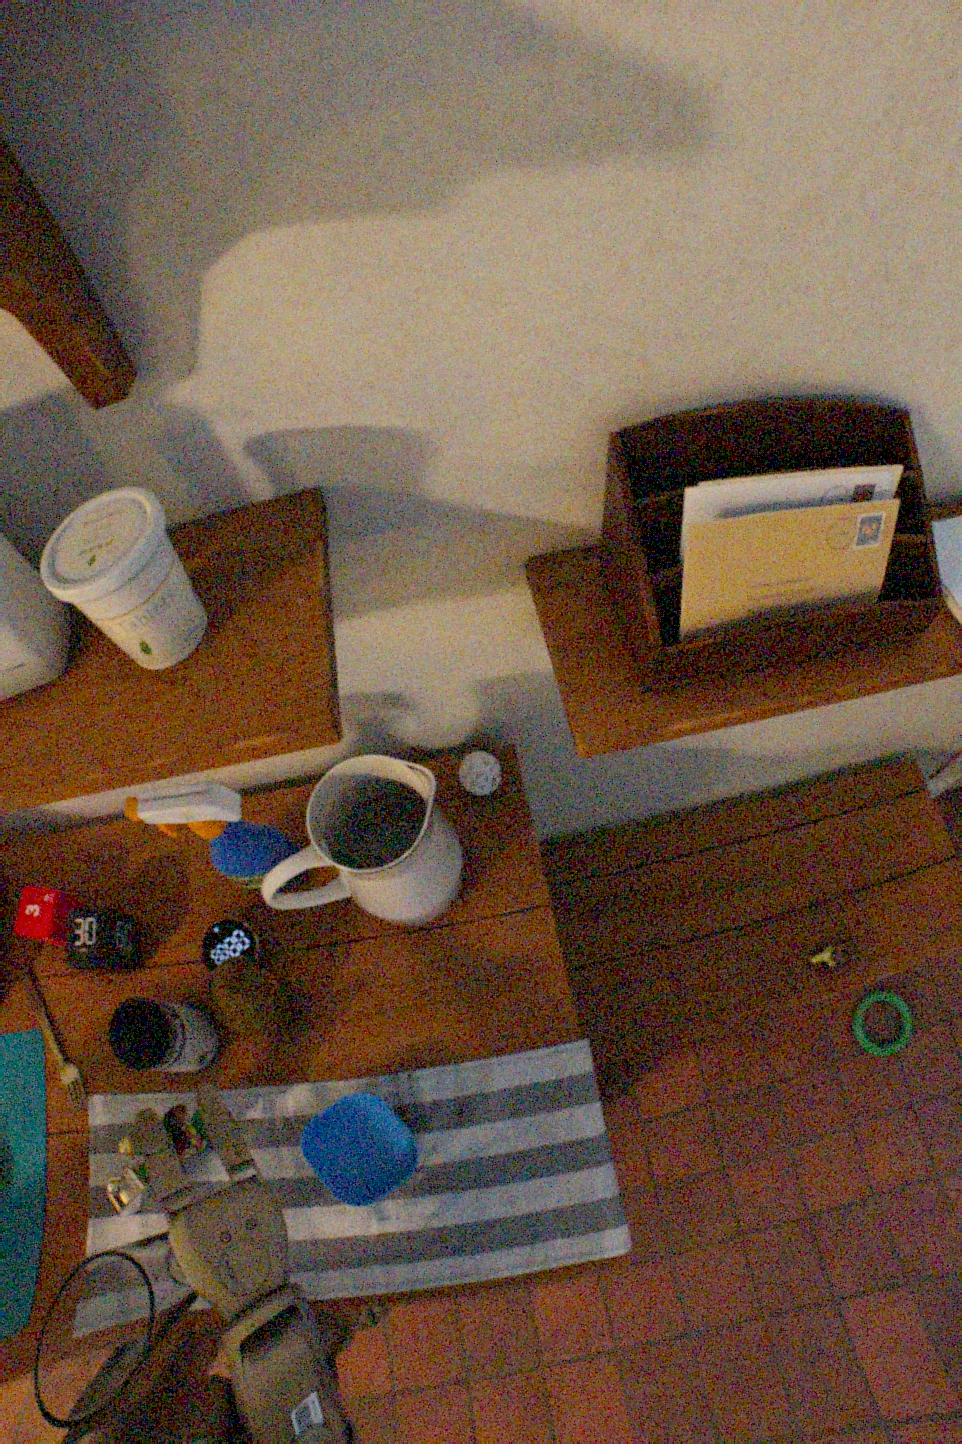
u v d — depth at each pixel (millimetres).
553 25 217
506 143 250
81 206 237
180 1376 688
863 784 1155
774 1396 1029
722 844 1133
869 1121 1236
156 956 680
